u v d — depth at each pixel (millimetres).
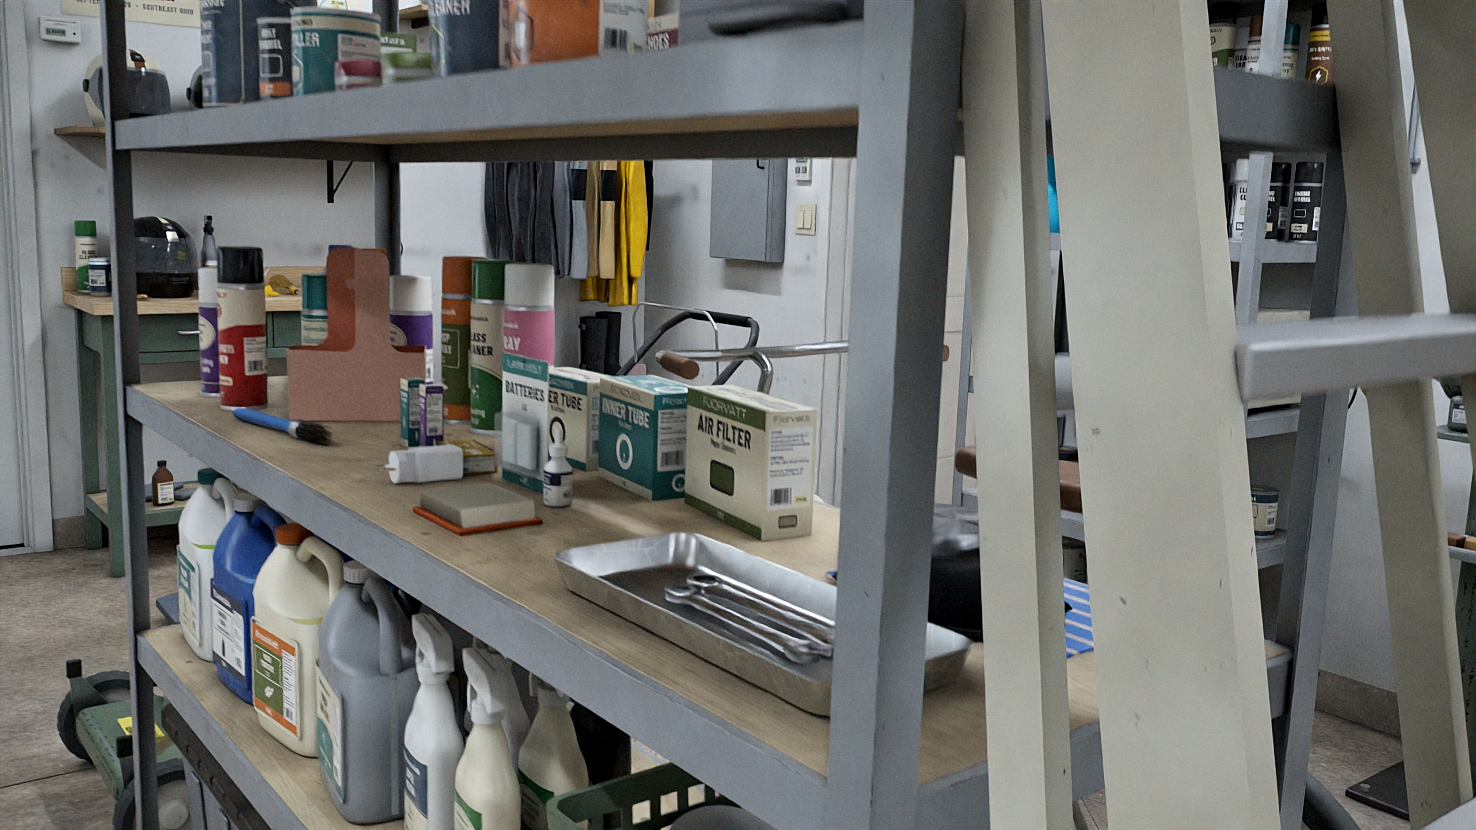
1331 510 955
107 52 1973
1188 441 544
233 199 4590
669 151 1592
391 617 1494
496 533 1240
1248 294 2928
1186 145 543
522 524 1266
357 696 1486
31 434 4289
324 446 1633
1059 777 616
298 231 4750
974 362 642
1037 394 617
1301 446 975
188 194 4494
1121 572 572
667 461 1398
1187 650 546
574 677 946
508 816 1307
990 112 631
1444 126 826
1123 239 569
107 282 4121
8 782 2686
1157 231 555
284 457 1558
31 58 4138
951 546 1005
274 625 1707
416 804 1426
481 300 1722
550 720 1370
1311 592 954
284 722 1710
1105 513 578
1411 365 635
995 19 627
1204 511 539
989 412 634
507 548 1189
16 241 4188
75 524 4425
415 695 1517
